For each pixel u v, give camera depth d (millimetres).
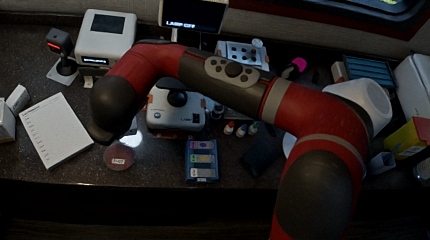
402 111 1223
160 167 895
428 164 1043
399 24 1150
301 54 1280
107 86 526
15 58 951
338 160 357
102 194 1022
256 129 1007
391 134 1115
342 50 1280
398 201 1426
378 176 1072
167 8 640
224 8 648
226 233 1722
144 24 1088
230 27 1150
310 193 359
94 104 526
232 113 1019
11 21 1000
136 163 884
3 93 881
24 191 982
